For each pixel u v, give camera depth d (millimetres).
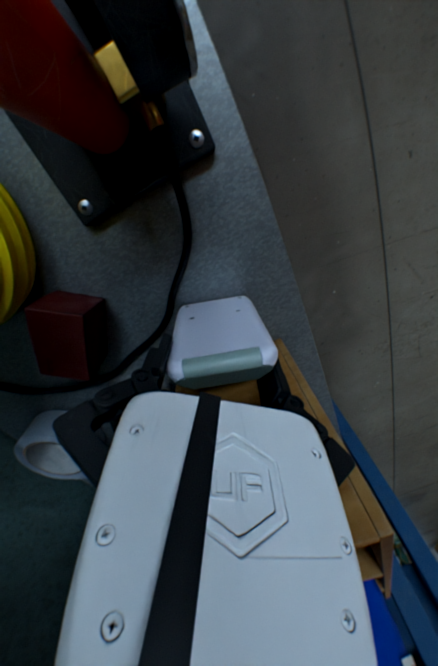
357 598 63
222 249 217
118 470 76
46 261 208
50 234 196
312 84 530
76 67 81
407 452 1558
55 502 360
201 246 214
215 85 153
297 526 74
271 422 108
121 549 59
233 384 247
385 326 950
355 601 62
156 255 215
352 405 1209
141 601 52
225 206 198
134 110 136
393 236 752
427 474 1812
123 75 114
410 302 897
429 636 274
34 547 303
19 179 172
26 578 276
